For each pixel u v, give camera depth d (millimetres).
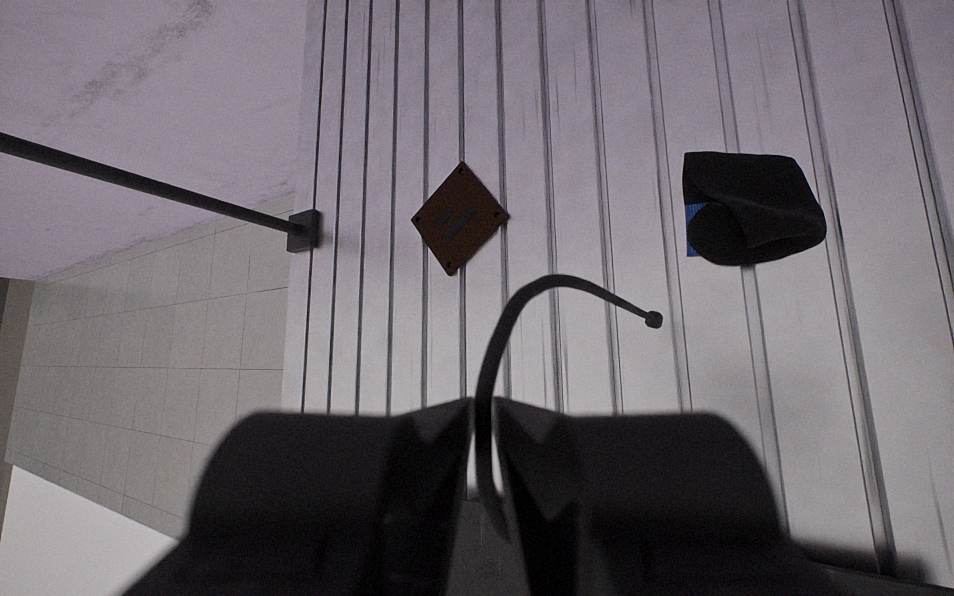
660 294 372
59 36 1084
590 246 412
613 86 422
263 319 2114
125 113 1421
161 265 2826
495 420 112
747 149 352
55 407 3525
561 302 419
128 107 1388
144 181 473
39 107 1386
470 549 405
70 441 3244
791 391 314
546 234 439
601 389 387
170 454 2414
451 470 93
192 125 1495
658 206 383
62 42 1104
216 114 1429
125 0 976
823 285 313
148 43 1108
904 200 296
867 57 318
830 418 300
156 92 1311
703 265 357
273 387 1993
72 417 3292
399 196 560
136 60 1171
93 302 3399
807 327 314
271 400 1987
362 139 617
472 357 465
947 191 285
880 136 307
